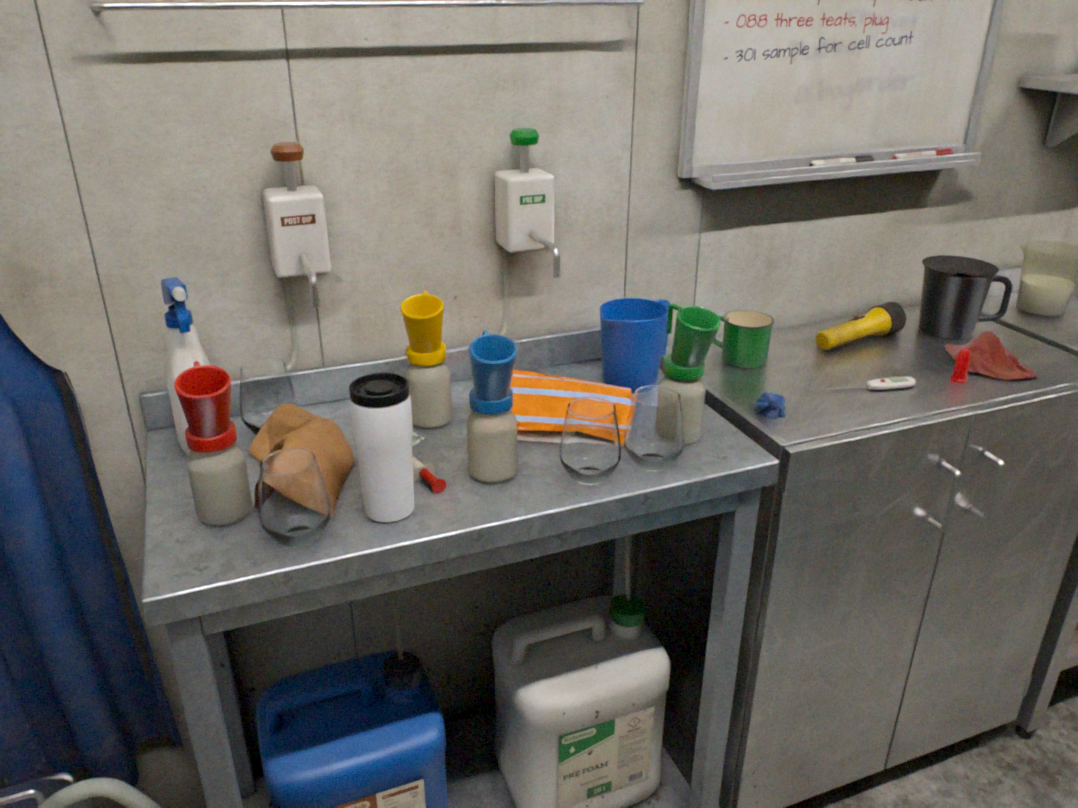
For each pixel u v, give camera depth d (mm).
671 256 1569
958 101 1647
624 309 1486
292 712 1404
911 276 1808
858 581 1463
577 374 1519
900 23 1529
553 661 1510
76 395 1237
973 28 1591
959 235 1811
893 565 1481
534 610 1800
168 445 1286
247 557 1035
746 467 1228
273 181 1263
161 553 1042
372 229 1346
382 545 1057
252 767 1693
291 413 1263
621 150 1447
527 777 1520
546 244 1305
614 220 1496
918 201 1732
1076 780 1818
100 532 1341
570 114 1388
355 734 1363
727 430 1329
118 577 1365
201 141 1206
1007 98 1708
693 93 1430
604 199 1472
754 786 1596
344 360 1417
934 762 1860
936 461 1406
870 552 1442
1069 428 1504
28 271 1192
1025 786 1805
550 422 1346
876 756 1712
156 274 1255
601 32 1352
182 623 1009
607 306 1466
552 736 1458
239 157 1232
